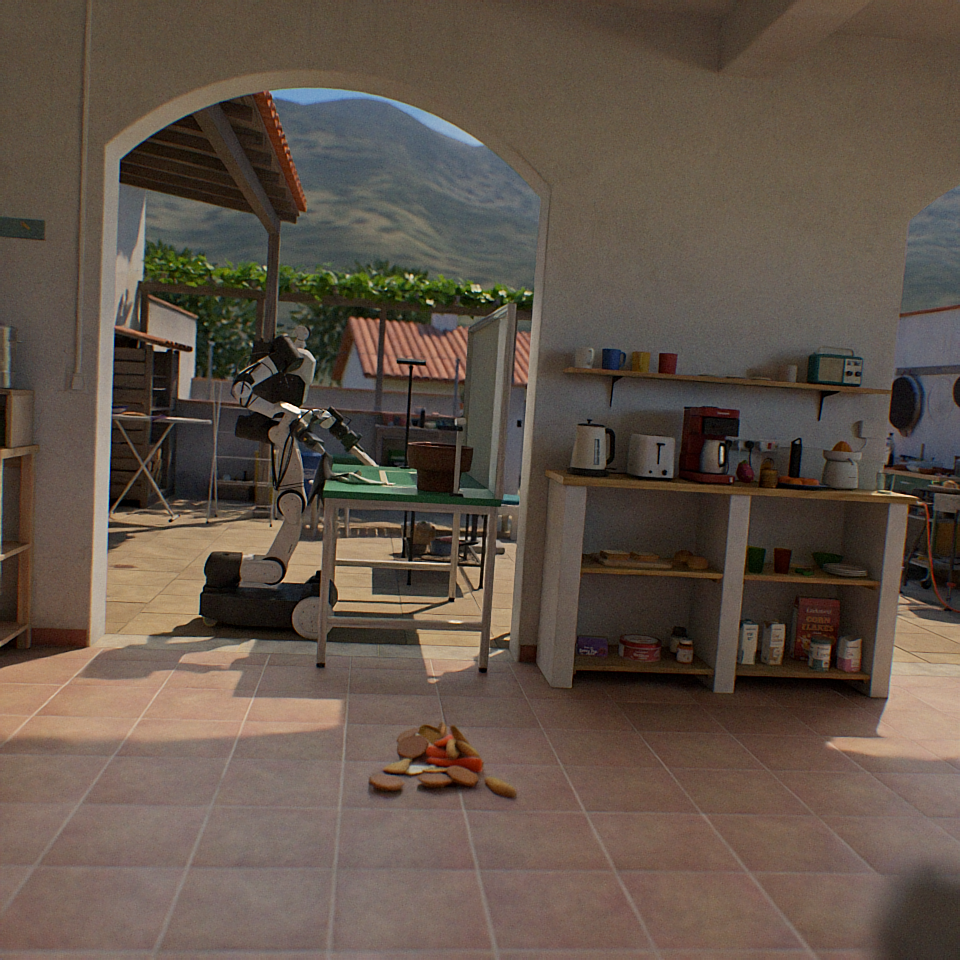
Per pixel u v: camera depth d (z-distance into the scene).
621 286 4.376
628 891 2.412
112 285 4.303
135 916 2.154
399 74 4.181
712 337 4.446
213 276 9.651
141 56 4.056
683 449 4.316
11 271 4.078
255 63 4.110
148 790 2.819
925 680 4.637
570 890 2.398
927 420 8.295
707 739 3.585
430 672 4.219
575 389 4.396
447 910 2.266
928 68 4.442
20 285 4.087
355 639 4.698
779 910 2.370
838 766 3.393
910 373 8.564
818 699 4.199
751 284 4.443
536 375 4.378
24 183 4.051
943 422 8.062
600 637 4.334
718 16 4.291
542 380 4.376
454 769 3.033
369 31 4.150
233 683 3.880
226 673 4.008
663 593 4.534
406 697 3.848
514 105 4.248
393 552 7.399
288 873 2.390
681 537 4.519
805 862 2.636
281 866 2.423
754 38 3.917
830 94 4.402
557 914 2.281
